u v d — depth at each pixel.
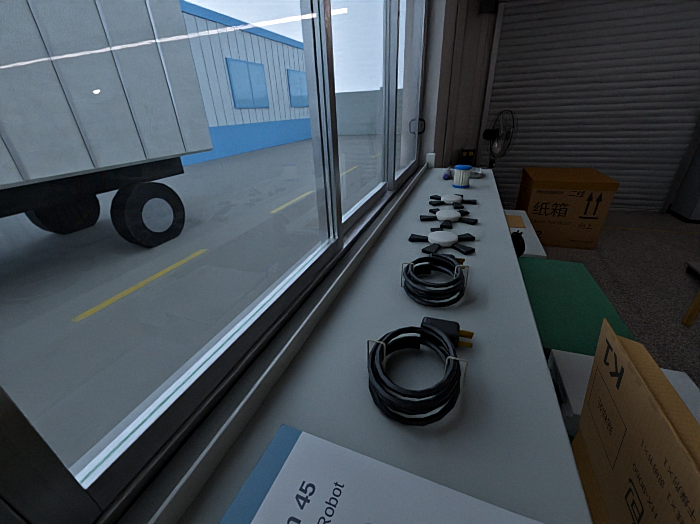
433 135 2.140
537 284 1.244
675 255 3.081
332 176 0.834
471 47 4.146
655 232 3.617
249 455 0.257
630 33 3.547
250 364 0.555
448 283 0.419
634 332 2.105
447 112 2.937
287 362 0.342
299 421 0.283
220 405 0.476
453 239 0.606
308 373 0.334
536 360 0.337
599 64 3.746
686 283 2.619
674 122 3.746
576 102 3.979
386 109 1.406
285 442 0.256
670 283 2.630
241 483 0.238
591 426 0.534
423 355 0.351
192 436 0.432
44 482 0.282
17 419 0.258
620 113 3.877
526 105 4.175
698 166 3.740
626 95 3.790
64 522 0.302
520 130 4.324
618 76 3.735
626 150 4.025
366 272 0.534
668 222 3.882
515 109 4.239
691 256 3.048
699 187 3.681
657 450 0.346
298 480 0.229
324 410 0.292
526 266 1.383
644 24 3.480
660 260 3.002
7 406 0.251
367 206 1.284
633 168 4.073
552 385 0.307
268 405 0.300
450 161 4.871
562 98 4.018
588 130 4.065
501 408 0.286
